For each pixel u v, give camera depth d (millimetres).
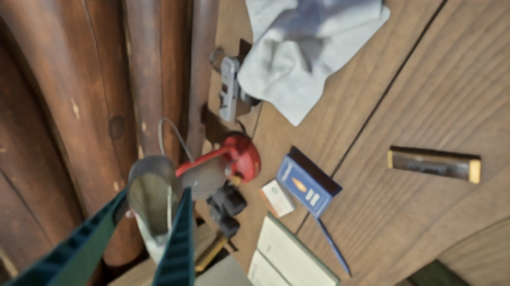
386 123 397
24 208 591
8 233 635
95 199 731
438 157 348
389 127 395
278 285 753
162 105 668
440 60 324
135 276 951
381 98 395
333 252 573
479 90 309
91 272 152
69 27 438
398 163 383
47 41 443
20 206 584
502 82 296
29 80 490
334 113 455
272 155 611
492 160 323
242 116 643
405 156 373
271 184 626
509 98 297
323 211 512
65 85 497
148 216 224
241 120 652
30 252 696
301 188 523
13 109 469
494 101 305
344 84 424
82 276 144
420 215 407
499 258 1154
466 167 325
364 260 517
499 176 325
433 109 347
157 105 663
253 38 532
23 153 514
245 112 589
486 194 339
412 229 424
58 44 449
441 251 403
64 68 476
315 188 495
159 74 610
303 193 524
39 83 500
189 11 612
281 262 711
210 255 820
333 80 436
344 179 486
